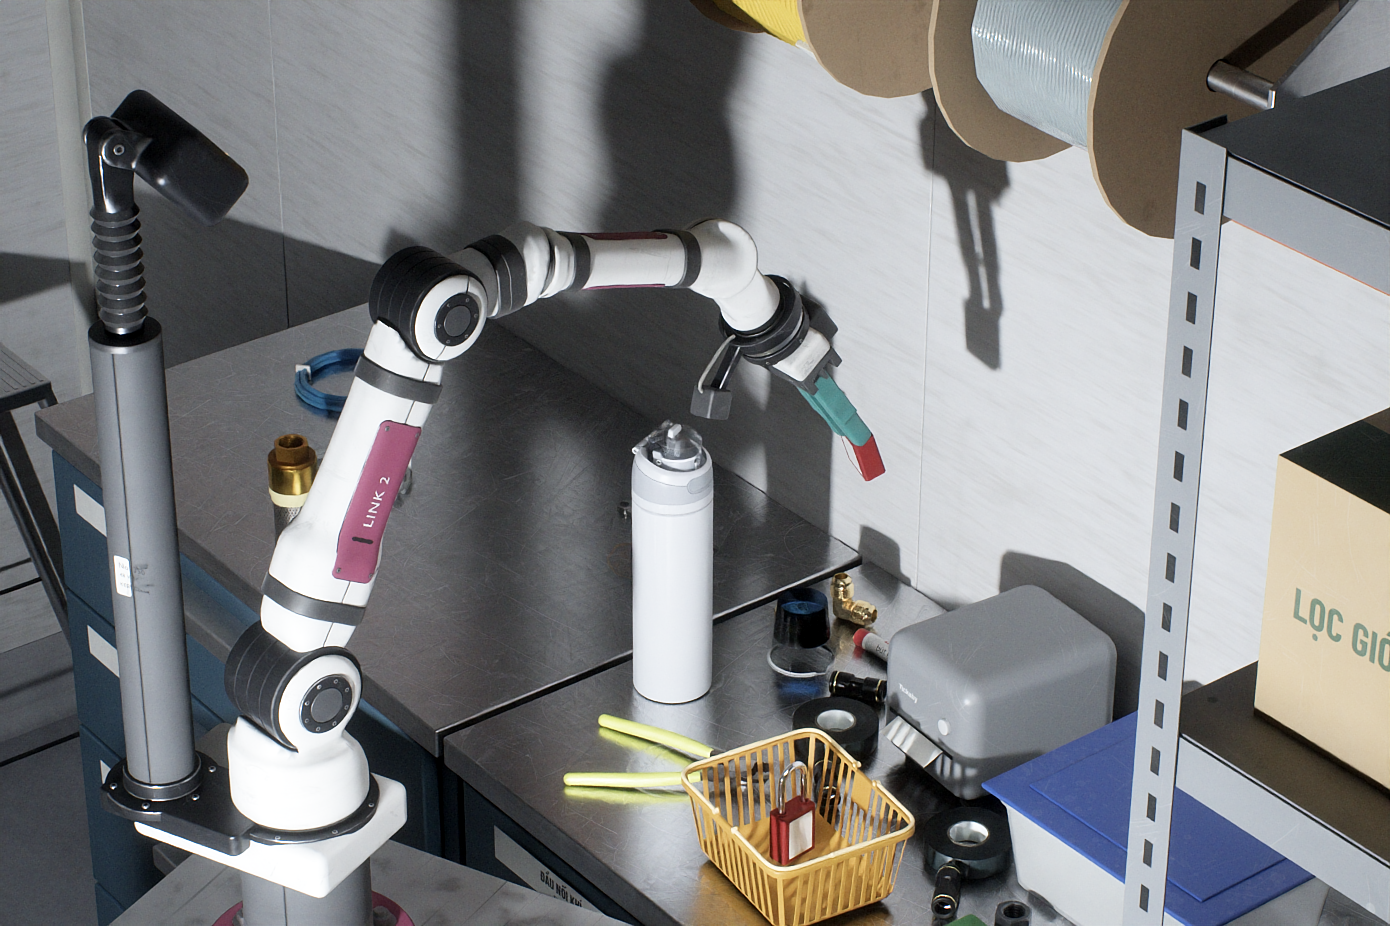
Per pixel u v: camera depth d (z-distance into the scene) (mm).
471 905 2837
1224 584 2950
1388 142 2145
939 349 3172
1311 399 2796
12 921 4425
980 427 3158
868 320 3247
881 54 2750
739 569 3340
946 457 3213
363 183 3946
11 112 4432
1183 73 2482
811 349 2773
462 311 2520
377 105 3868
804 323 2776
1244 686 2387
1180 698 2321
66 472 3597
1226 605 2956
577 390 3657
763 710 3126
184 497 3459
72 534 3633
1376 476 2236
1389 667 2236
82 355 4644
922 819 2979
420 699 3141
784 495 3446
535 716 3117
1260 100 2464
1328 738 2304
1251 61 2523
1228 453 2896
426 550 3370
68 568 3669
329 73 3934
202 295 4364
